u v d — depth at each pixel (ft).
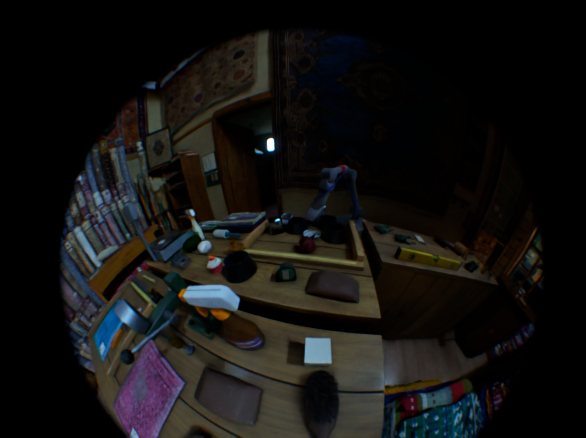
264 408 0.598
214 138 4.015
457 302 1.602
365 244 2.491
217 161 4.951
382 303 2.071
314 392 0.661
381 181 4.363
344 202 5.621
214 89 1.871
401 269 1.527
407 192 4.269
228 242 2.214
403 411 0.549
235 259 1.681
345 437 0.416
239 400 0.553
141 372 0.477
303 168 4.837
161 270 1.693
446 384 0.662
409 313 2.121
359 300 1.251
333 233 2.002
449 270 1.361
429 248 1.852
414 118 1.970
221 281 1.465
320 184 2.089
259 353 0.929
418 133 2.352
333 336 1.046
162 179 5.013
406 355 2.673
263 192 17.839
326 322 1.307
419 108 1.538
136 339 0.724
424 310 1.971
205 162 4.969
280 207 6.414
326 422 0.468
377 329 2.752
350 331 1.365
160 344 0.800
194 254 1.969
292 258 1.681
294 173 5.013
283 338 1.041
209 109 2.782
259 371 0.815
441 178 3.151
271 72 1.664
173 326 0.997
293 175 5.081
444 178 3.066
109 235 1.845
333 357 0.905
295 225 2.256
